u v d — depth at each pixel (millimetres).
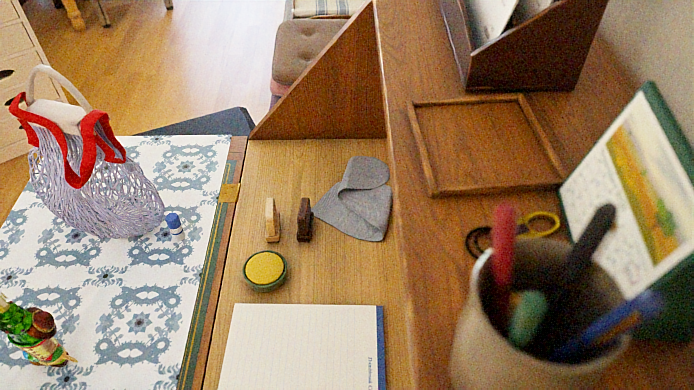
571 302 300
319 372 646
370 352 664
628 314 221
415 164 472
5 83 1887
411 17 666
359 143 963
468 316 278
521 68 527
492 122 506
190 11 2923
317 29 1602
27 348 609
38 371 656
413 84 561
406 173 464
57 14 2907
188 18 2865
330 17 1761
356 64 854
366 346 670
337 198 861
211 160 931
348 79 875
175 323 702
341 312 705
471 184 438
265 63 2539
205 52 2614
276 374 644
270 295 733
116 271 763
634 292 322
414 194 445
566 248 282
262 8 2943
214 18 2863
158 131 1404
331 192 871
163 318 708
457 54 578
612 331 229
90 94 2366
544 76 534
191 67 2518
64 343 682
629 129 364
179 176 903
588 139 495
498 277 272
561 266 279
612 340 237
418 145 475
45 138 742
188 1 3009
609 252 355
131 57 2586
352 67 858
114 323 703
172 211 845
